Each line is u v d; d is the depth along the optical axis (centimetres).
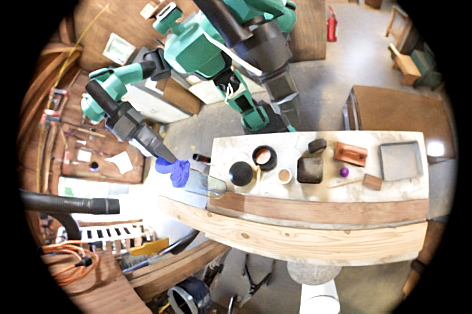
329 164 46.8
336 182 44.0
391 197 29.7
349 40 112.9
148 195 258.3
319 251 38.9
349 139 44.0
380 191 33.2
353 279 68.2
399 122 53.2
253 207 56.8
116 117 21.2
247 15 11.6
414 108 44.0
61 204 18.4
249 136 67.2
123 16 66.4
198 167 195.2
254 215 57.6
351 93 86.4
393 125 56.3
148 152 27.1
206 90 173.9
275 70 18.4
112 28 75.1
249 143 66.5
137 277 25.6
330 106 122.5
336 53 123.4
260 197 56.4
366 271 64.0
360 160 39.1
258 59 16.2
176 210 80.1
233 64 135.1
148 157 286.0
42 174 67.3
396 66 72.0
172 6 23.7
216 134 191.1
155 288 26.6
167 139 255.1
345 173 39.7
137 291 20.7
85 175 154.2
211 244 63.8
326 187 45.6
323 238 39.8
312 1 60.9
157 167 30.9
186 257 46.9
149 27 95.0
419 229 16.4
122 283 18.9
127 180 243.1
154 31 102.9
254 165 62.8
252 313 103.3
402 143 29.4
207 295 38.1
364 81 102.3
